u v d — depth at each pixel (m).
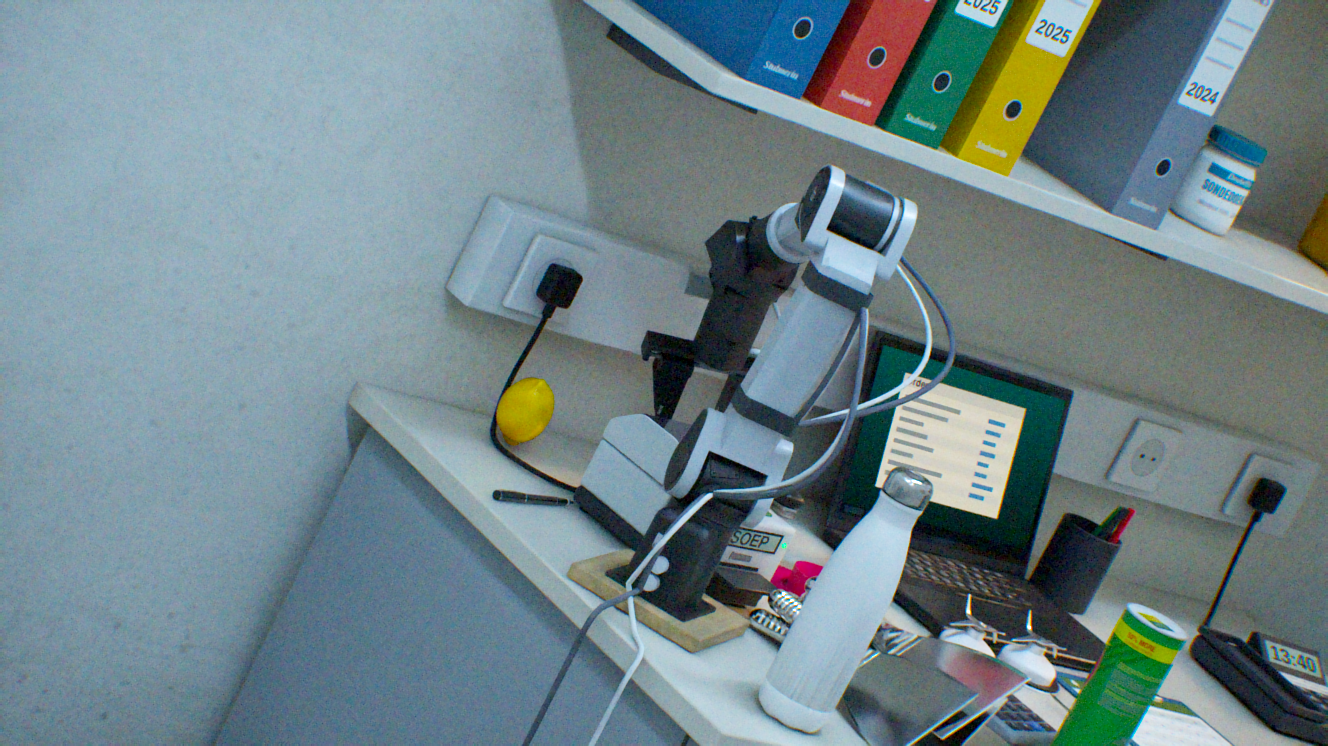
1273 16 4.067
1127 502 4.324
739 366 3.533
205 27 3.296
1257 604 4.558
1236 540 4.473
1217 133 3.874
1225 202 3.874
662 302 3.694
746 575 3.448
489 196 3.571
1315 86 4.160
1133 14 3.667
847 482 3.865
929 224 3.923
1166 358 4.240
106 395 3.429
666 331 3.716
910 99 3.409
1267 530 4.415
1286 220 4.242
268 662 3.627
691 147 3.685
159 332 3.429
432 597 3.450
